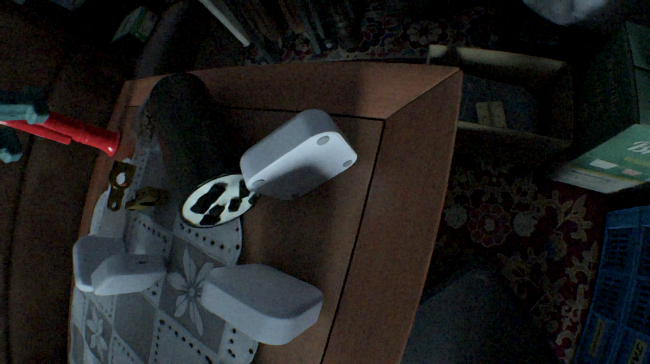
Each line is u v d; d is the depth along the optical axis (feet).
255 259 0.709
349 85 0.709
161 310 0.813
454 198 2.010
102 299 1.000
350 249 0.612
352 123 0.682
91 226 1.160
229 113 0.878
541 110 1.765
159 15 2.427
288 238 0.683
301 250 0.661
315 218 0.665
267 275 0.583
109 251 0.883
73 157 1.772
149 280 0.787
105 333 0.969
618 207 1.437
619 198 1.444
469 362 1.070
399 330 0.525
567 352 1.377
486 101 1.755
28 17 1.205
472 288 1.157
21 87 1.275
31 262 1.461
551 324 1.491
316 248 0.646
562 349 1.402
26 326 1.372
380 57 2.554
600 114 1.015
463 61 1.733
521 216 1.769
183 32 2.318
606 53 0.944
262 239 0.714
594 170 1.270
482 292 1.133
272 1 2.478
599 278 1.361
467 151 1.952
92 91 1.828
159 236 0.901
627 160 0.979
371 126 0.659
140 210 0.989
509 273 1.718
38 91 0.424
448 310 1.177
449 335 1.144
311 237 0.658
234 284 0.467
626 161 0.992
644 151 0.829
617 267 1.207
